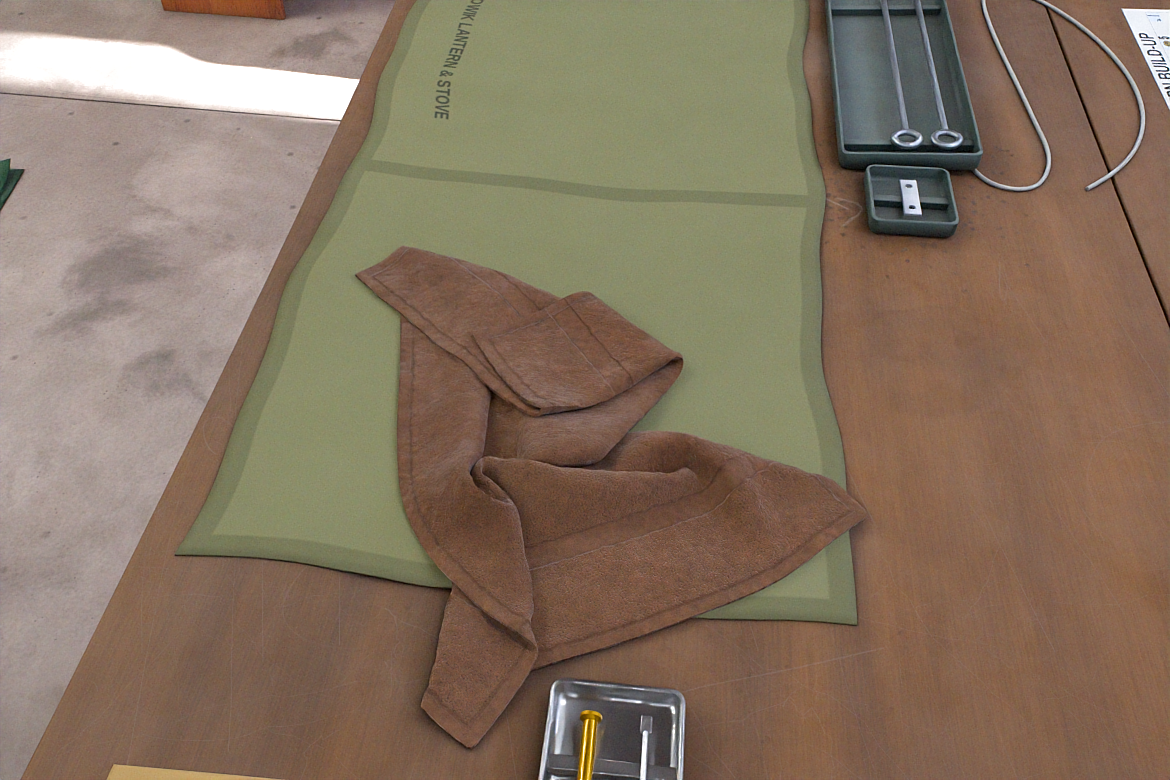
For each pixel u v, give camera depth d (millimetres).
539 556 653
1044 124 991
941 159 924
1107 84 1037
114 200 2315
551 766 557
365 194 912
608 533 664
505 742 576
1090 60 1068
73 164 2403
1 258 2179
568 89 1027
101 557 1684
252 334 795
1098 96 1023
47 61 2700
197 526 672
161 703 592
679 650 614
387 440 722
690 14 1134
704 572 645
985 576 652
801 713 589
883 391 758
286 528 671
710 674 604
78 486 1780
